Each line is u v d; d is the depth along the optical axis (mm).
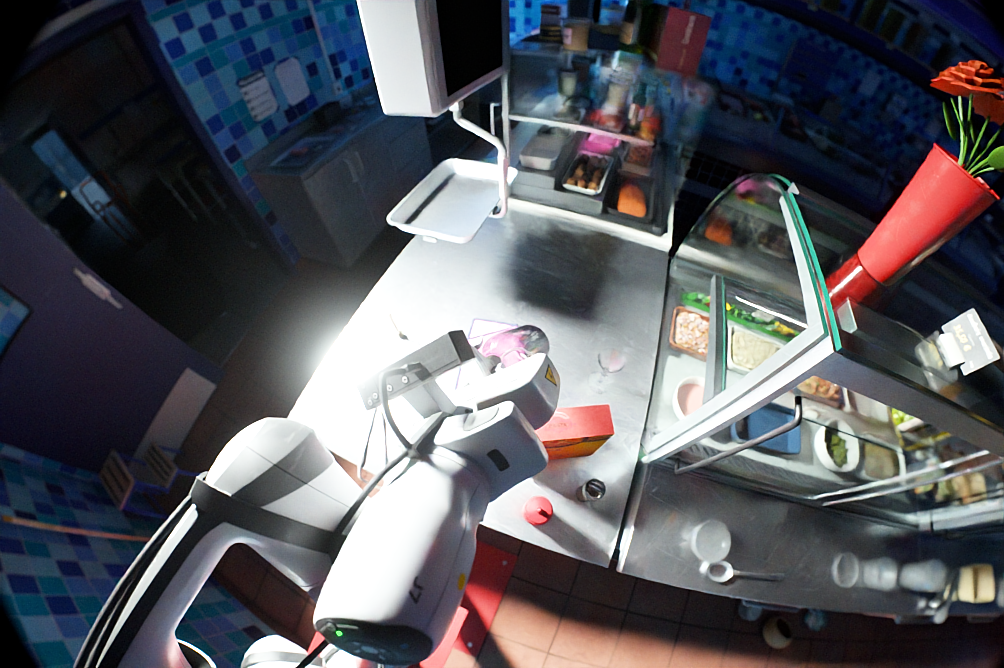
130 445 1178
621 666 1098
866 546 550
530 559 1374
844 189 1603
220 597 1017
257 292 2214
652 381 917
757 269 2368
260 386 1798
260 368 1865
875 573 507
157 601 101
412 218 866
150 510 1214
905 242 226
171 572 113
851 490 514
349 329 949
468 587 1291
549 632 1196
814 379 873
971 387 212
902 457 689
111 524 847
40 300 625
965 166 149
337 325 2040
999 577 368
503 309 987
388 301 1004
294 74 1525
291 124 1704
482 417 246
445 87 474
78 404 864
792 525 609
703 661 1072
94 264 2676
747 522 625
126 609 88
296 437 195
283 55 1379
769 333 1032
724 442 802
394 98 482
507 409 237
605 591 1289
